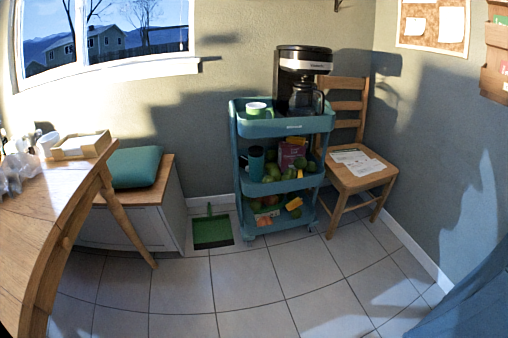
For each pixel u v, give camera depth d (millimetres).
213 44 869
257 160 839
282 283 760
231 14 830
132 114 876
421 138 840
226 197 1255
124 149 842
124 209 635
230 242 979
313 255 914
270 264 864
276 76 837
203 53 873
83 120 781
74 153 391
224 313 593
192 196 1191
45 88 600
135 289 593
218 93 977
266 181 822
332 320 558
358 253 899
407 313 492
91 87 739
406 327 424
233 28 863
